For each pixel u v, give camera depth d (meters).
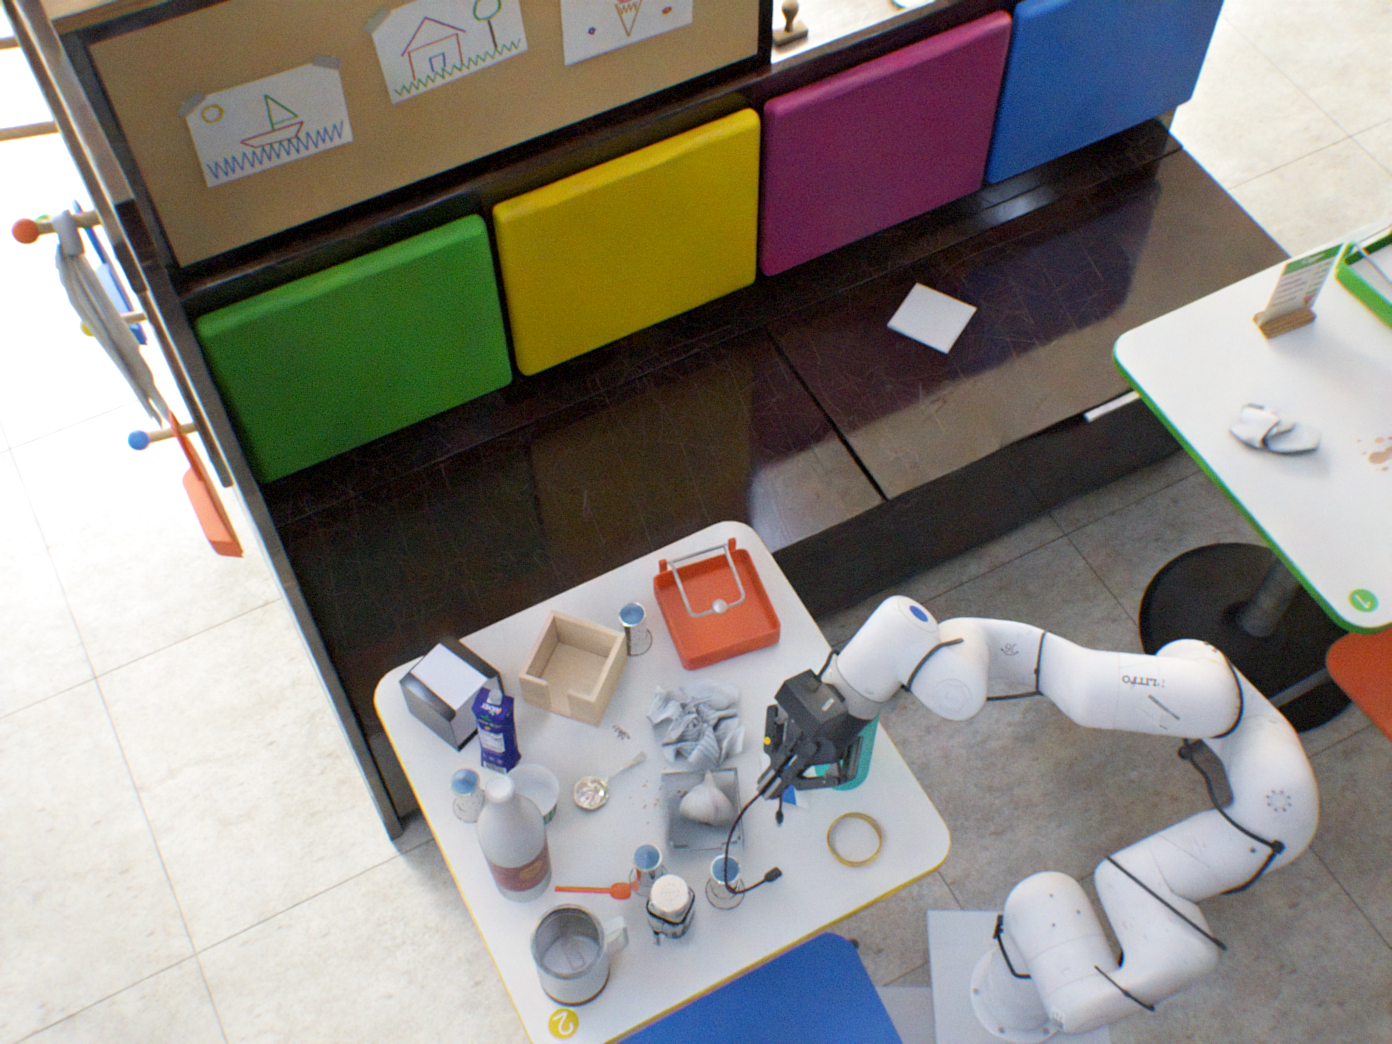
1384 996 2.778
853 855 2.133
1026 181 3.170
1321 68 3.992
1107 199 3.187
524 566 2.745
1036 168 3.153
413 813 2.960
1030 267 3.095
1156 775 2.994
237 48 2.123
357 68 2.238
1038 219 3.160
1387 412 2.513
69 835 2.950
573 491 2.827
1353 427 2.499
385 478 2.845
